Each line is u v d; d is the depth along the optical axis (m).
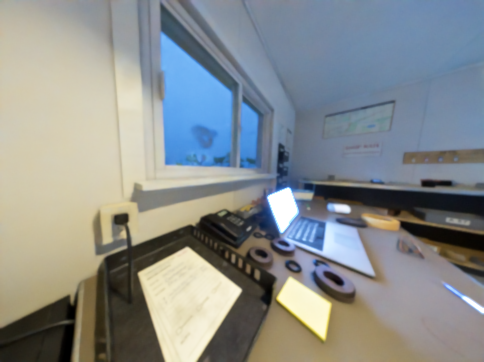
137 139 0.342
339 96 1.541
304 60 1.042
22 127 0.214
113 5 0.284
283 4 0.691
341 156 1.655
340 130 1.642
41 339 0.199
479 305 0.237
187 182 0.386
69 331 0.241
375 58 1.016
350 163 1.602
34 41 0.216
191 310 0.219
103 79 0.285
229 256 0.330
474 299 0.248
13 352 0.184
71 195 0.263
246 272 0.292
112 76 0.297
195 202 0.529
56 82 0.237
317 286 0.272
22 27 0.207
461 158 1.113
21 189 0.218
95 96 0.278
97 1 0.268
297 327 0.201
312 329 0.193
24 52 0.210
